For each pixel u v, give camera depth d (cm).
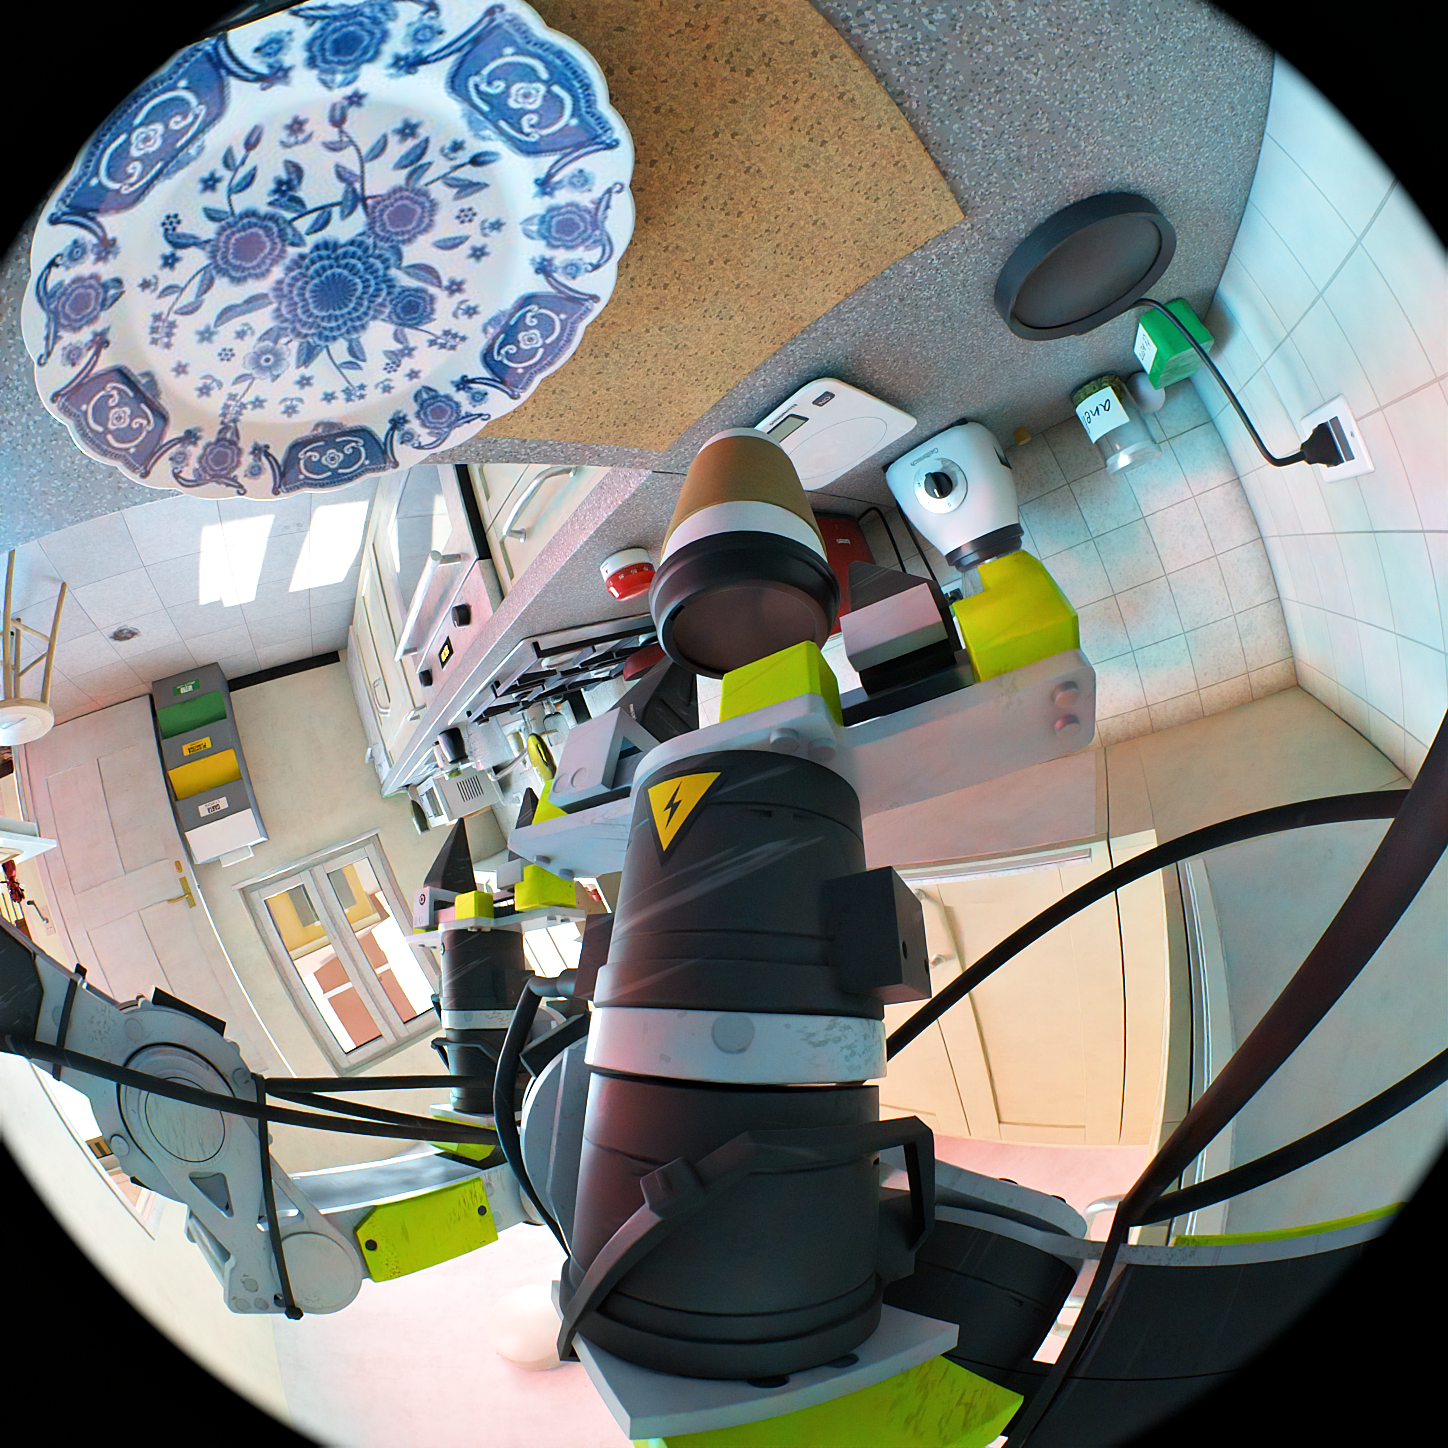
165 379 8.2
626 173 11.1
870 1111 6.0
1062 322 29.5
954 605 9.0
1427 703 12.0
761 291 22.7
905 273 23.6
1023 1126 60.6
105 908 87.8
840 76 8.7
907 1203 5.8
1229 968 20.6
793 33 6.4
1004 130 11.1
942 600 11.2
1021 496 70.5
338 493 122.9
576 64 5.9
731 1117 5.2
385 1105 168.8
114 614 82.7
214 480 14.2
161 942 108.3
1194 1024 19.0
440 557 72.3
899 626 10.2
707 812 8.8
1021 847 56.8
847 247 20.2
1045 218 17.9
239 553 113.4
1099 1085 50.0
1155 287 25.0
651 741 15.2
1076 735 8.8
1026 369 41.3
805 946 7.2
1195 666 57.5
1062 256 20.3
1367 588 19.8
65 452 5.9
